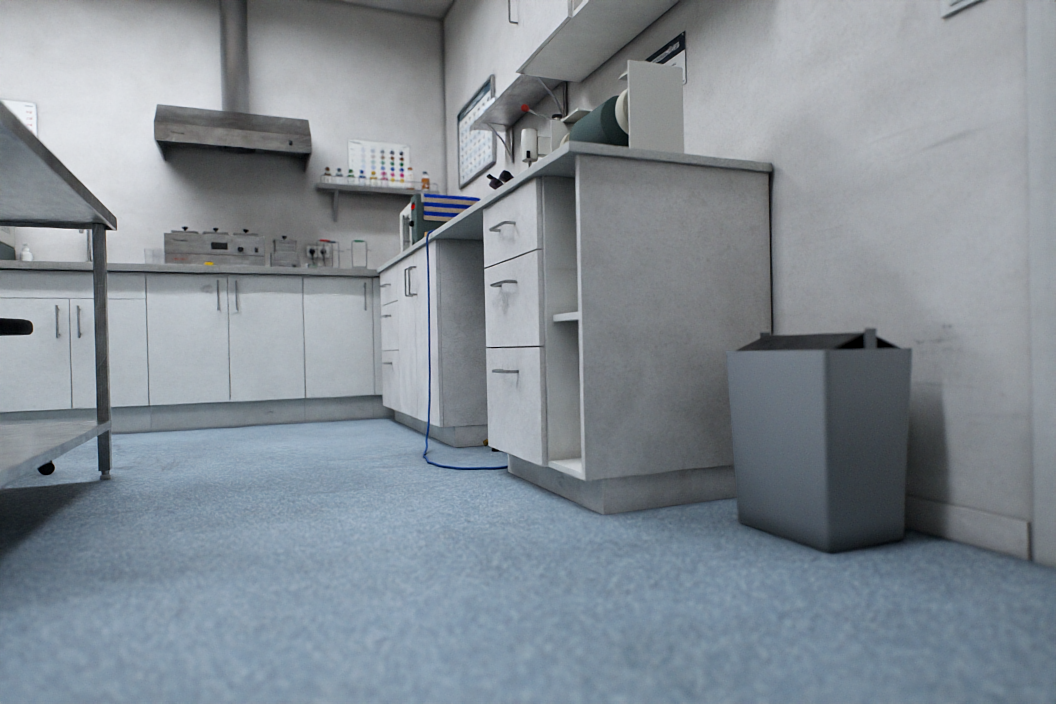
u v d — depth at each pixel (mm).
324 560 1341
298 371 3898
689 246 1748
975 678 820
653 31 2366
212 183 4259
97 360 2268
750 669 855
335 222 4548
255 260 3884
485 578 1216
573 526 1555
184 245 3743
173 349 3651
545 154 2484
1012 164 1269
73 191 1766
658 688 813
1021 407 1264
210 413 3780
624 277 1674
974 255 1339
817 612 1031
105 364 2277
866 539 1347
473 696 803
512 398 2023
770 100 1848
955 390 1382
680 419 1738
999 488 1305
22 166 1579
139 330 3589
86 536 1559
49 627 1037
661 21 2320
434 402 2885
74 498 1983
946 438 1402
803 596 1097
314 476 2253
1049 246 1202
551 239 1829
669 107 1806
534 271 1845
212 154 4259
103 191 4032
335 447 2928
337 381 3982
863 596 1091
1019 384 1267
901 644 916
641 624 1000
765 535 1449
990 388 1316
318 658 912
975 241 1337
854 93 1594
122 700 812
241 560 1353
